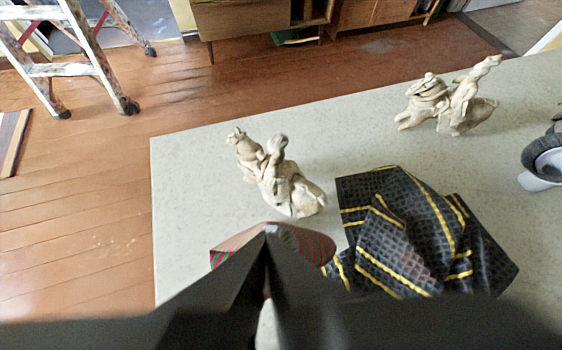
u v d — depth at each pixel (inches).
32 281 37.11
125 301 36.14
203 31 56.40
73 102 57.03
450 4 84.87
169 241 11.87
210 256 11.42
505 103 17.99
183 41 71.43
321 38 70.32
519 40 78.11
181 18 65.51
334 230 12.45
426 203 11.65
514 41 77.69
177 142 15.06
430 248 10.96
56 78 61.16
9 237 40.41
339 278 10.22
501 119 17.09
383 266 10.83
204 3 50.88
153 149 14.72
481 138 16.10
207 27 55.90
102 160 48.92
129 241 40.74
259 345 9.83
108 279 37.61
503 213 13.28
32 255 39.06
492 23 83.24
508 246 12.33
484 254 10.85
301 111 16.83
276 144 8.29
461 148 15.59
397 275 10.57
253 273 2.54
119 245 40.34
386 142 15.63
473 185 14.16
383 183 13.61
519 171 14.80
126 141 51.61
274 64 67.20
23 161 48.16
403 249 10.57
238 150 11.24
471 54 73.04
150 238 41.12
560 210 13.50
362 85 63.82
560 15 87.97
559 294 11.22
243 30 59.30
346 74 65.99
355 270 10.71
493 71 19.99
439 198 11.62
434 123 16.67
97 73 46.58
